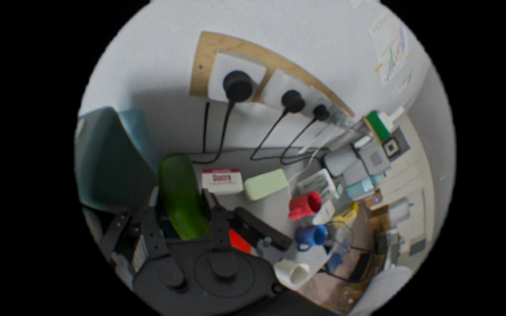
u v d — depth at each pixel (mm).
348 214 461
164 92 137
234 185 297
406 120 1381
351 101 367
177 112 192
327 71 216
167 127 209
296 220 380
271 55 146
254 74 135
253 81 145
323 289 672
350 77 241
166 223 169
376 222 1837
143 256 72
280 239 68
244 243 197
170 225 173
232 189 289
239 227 91
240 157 410
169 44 70
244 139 392
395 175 1833
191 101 188
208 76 145
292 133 470
